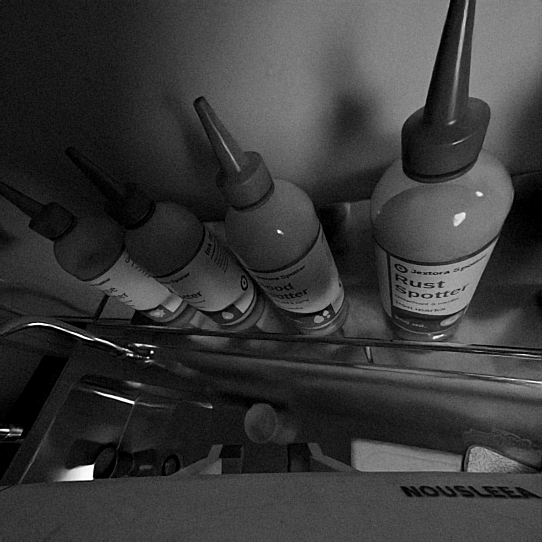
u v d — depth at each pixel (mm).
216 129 119
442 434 425
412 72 138
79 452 805
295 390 543
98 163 233
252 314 282
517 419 404
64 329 546
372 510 69
